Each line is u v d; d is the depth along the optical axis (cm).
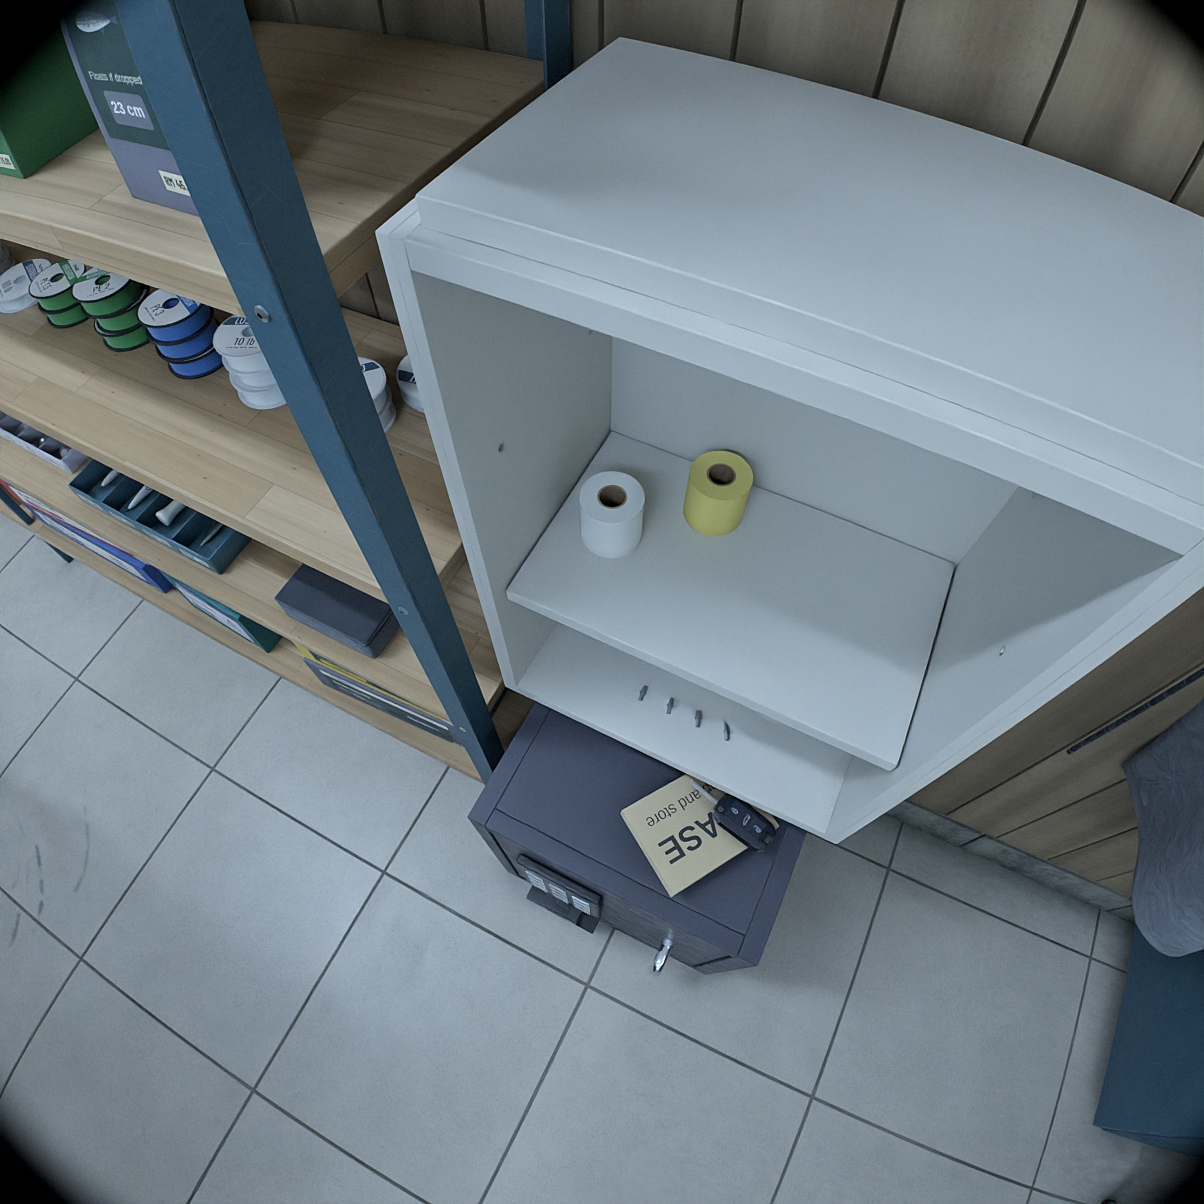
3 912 112.8
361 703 119.7
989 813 109.1
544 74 44.0
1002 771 97.0
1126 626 32.0
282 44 48.5
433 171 39.0
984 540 61.7
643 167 33.7
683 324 30.5
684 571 66.8
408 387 69.9
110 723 131.7
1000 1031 109.1
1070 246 32.0
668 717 80.9
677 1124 102.6
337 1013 108.9
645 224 31.2
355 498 46.9
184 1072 102.9
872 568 67.5
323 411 39.4
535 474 61.4
